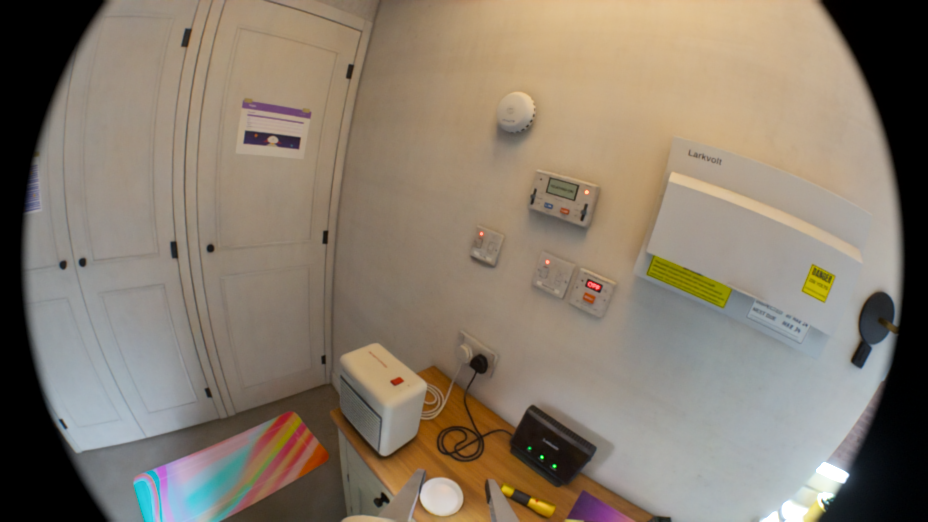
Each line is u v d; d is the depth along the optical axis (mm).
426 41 834
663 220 389
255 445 1073
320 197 1230
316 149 1125
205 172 810
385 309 1125
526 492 551
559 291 632
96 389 566
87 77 322
